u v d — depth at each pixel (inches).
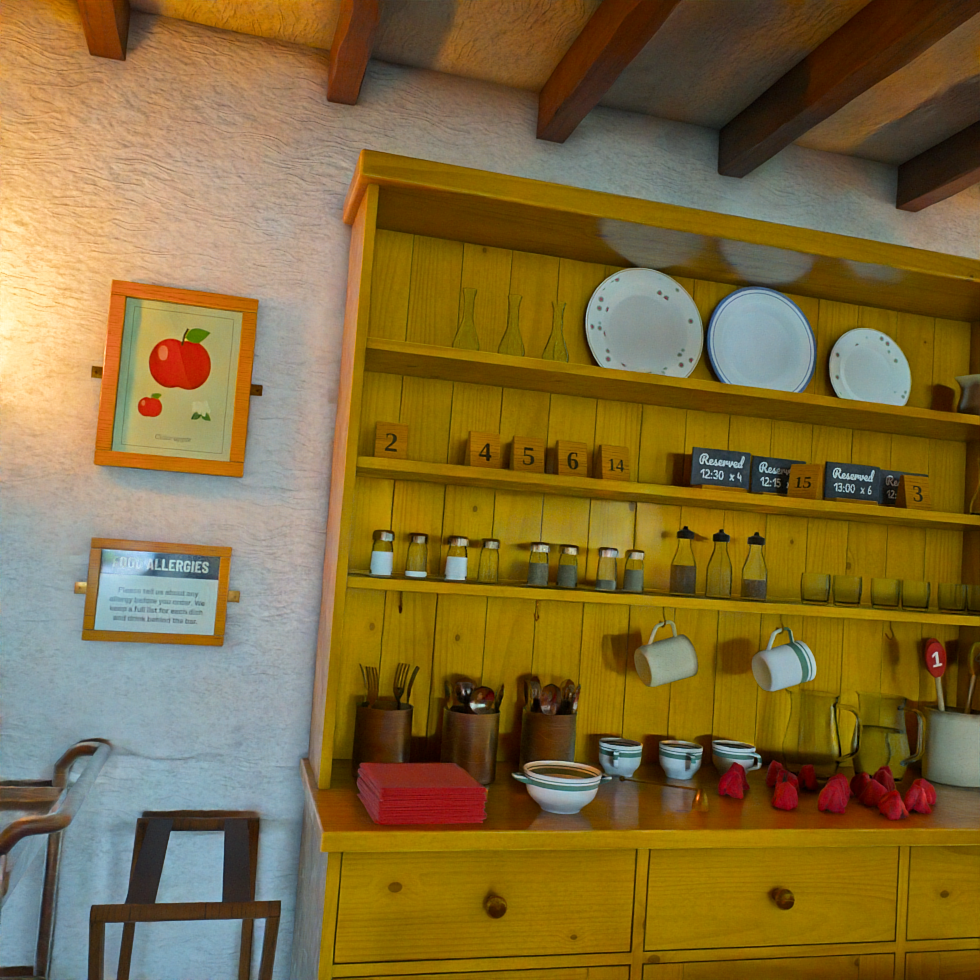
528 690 71.68
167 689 69.75
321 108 74.78
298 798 71.84
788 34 68.44
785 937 62.16
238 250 72.65
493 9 68.06
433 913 56.22
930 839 64.00
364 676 67.59
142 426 69.72
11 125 68.74
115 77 70.81
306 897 64.04
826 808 66.60
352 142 75.30
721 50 71.09
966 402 81.57
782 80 74.11
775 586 82.48
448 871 56.56
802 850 62.77
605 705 77.90
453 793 57.43
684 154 82.79
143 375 69.89
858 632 84.44
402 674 69.99
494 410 76.54
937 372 87.86
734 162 81.02
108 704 68.69
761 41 69.54
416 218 71.88
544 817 59.96
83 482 68.95
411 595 74.11
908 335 87.20
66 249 69.40
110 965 67.95
